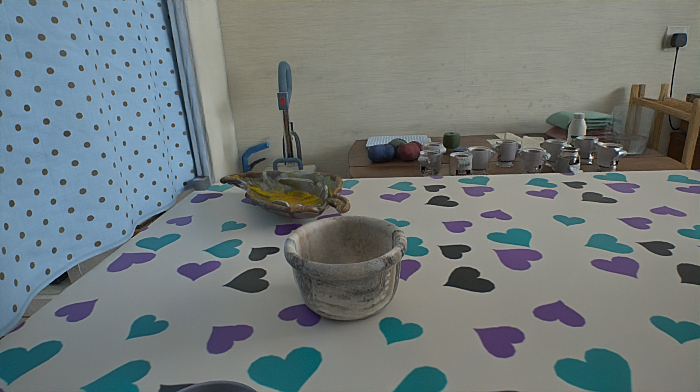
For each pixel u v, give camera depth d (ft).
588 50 5.333
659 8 5.102
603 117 4.848
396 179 3.087
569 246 1.955
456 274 1.781
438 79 5.591
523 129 5.737
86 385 1.273
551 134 5.262
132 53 2.426
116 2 2.300
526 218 2.290
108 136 2.187
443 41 5.424
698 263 1.737
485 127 5.764
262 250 2.103
